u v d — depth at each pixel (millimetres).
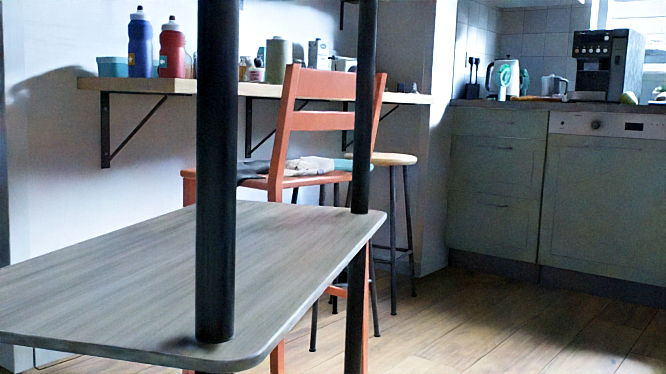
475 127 3188
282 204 989
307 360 2112
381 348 2240
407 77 3123
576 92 2956
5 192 1860
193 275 578
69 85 1971
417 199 3150
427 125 3081
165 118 2288
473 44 3363
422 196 3132
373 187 3300
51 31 1905
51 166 1953
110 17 2061
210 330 418
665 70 3155
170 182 2339
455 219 3297
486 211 3193
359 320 950
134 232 748
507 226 3134
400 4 3110
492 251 3193
